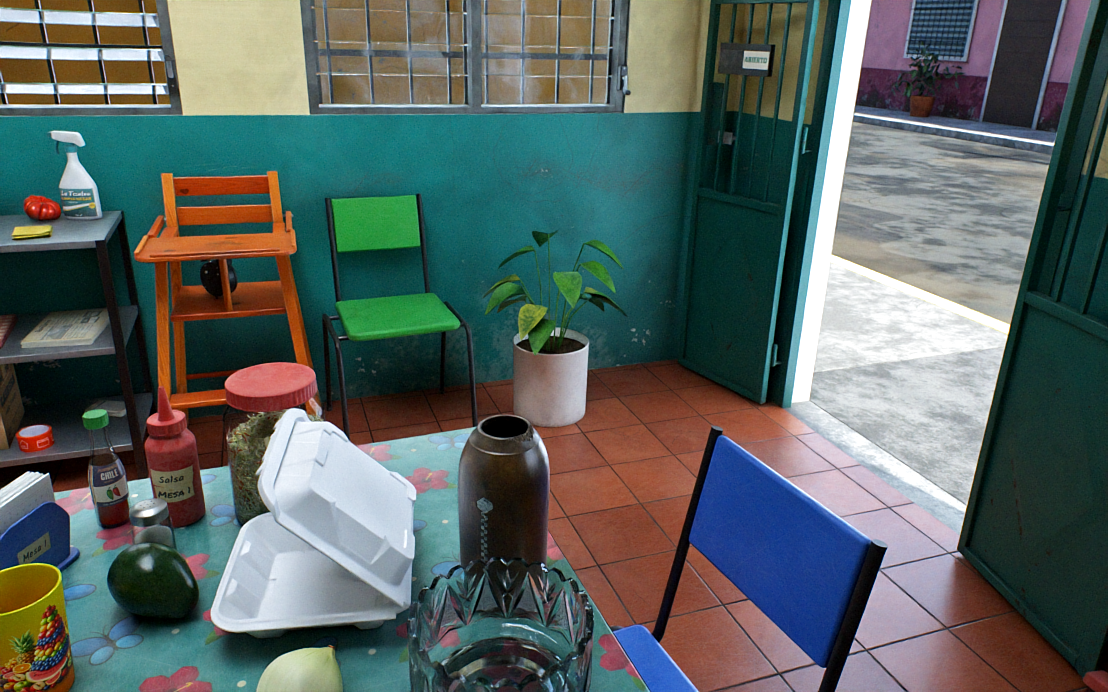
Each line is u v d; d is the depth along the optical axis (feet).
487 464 2.929
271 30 8.826
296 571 3.371
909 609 7.021
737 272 10.619
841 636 3.409
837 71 9.191
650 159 10.882
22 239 7.614
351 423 9.954
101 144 8.654
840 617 3.433
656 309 11.744
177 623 3.096
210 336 9.726
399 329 8.760
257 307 8.365
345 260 9.953
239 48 8.782
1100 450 6.107
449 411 10.321
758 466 3.897
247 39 8.778
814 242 9.911
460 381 11.064
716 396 10.960
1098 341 6.097
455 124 9.837
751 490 3.924
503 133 10.076
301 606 3.172
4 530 3.120
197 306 8.346
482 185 10.212
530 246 9.852
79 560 3.438
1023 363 6.884
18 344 8.046
